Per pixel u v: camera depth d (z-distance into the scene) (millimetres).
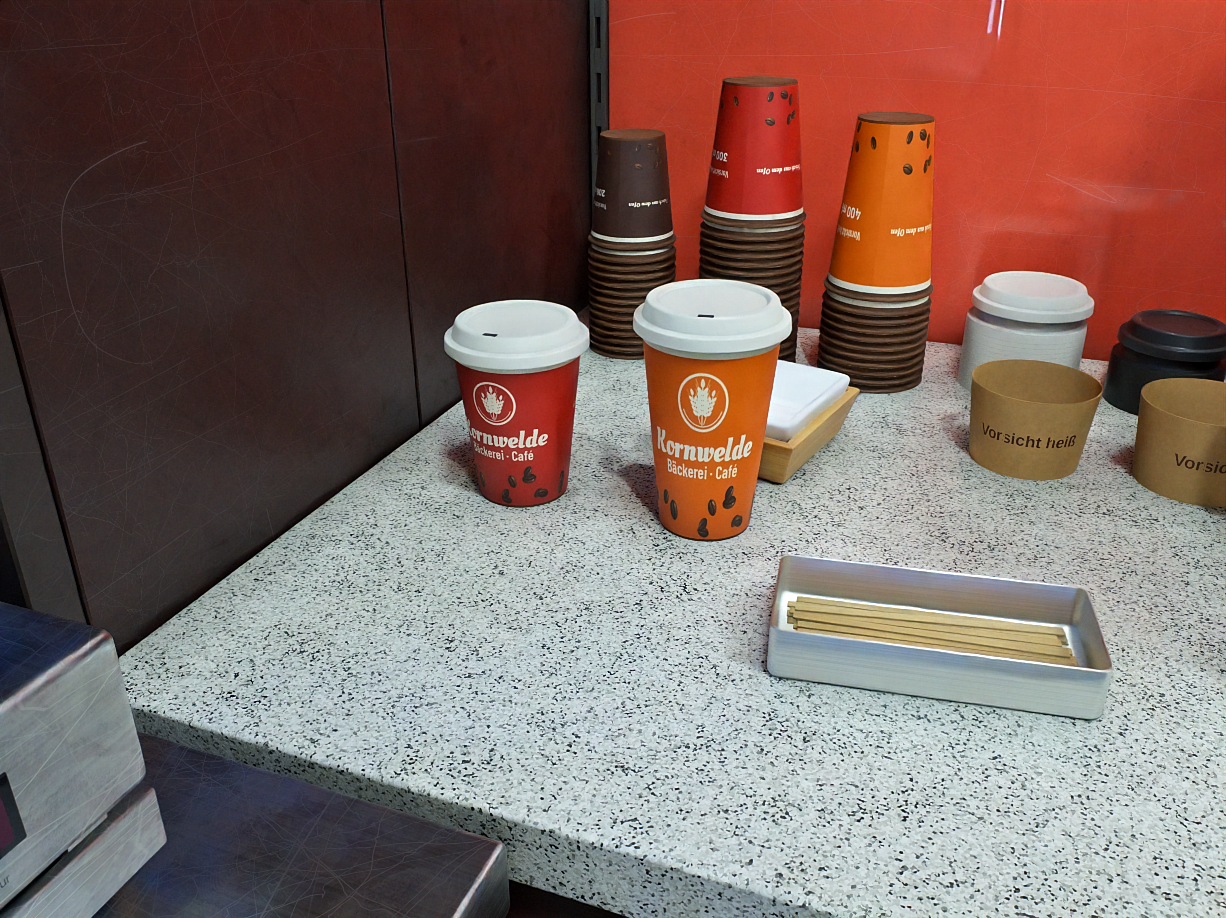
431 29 748
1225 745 484
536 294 984
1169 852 427
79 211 491
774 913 413
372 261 723
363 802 456
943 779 465
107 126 498
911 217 820
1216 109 843
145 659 550
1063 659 531
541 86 928
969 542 652
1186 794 456
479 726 500
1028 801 453
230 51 566
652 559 637
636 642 560
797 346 980
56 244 482
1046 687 496
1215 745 484
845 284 853
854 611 569
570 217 1032
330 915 402
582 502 704
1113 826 440
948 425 813
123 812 384
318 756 482
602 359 952
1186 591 600
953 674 505
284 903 407
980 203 936
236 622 580
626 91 1013
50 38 463
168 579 583
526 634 567
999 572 620
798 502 701
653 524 676
